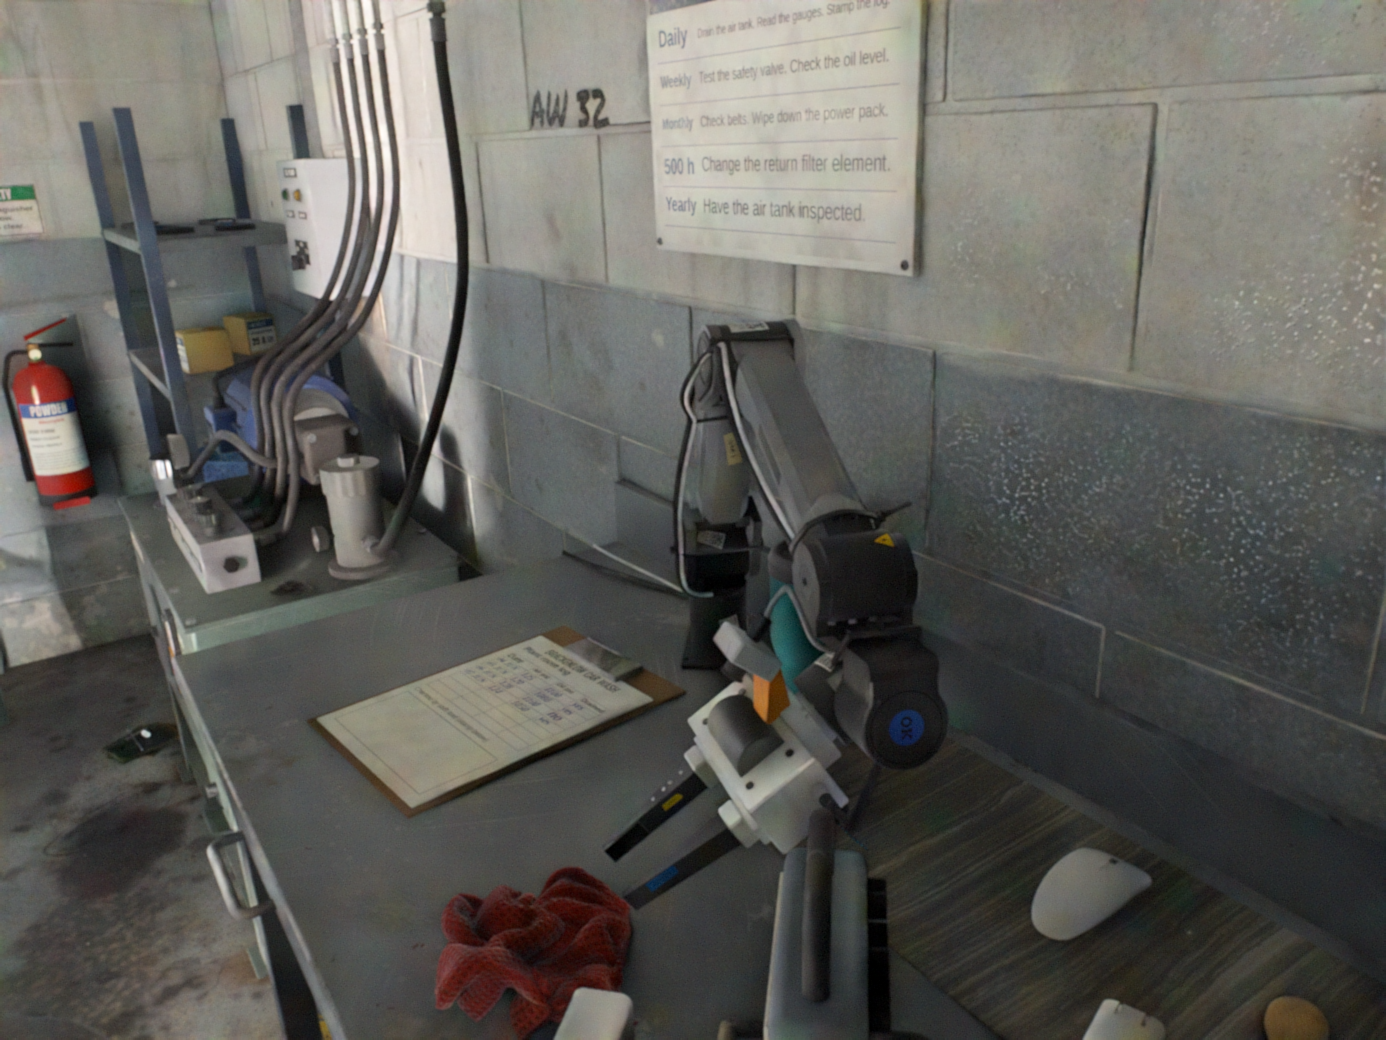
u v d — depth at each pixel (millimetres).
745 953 748
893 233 965
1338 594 708
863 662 659
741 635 700
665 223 1275
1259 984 699
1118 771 869
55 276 2964
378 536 1877
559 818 907
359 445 2065
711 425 1007
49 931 2055
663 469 1424
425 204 1940
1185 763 813
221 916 2080
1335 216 659
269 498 2059
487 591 1381
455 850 871
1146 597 834
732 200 1155
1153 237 768
